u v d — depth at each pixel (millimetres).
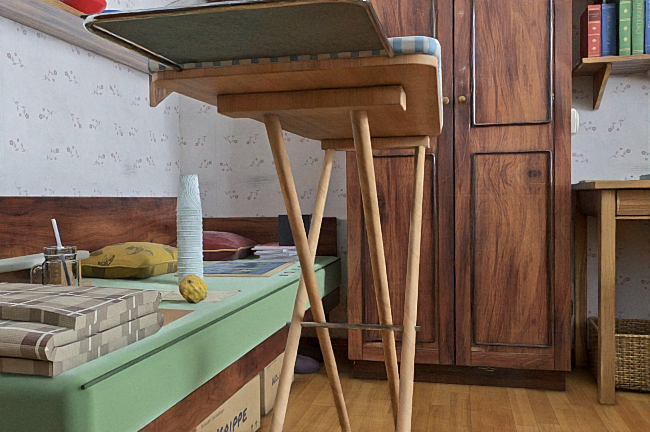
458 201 2111
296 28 561
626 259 2412
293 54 661
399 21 2143
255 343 1529
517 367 2083
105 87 2262
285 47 630
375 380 2241
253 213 2779
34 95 1886
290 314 1833
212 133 2814
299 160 2719
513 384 2136
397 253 2172
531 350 2073
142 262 1883
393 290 2179
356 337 2214
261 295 1605
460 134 2102
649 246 2390
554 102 2028
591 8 2225
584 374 2289
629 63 2201
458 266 2118
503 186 2077
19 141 1821
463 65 2092
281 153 878
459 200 2110
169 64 682
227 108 816
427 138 1374
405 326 1082
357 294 2207
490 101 2078
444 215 2124
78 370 878
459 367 2179
